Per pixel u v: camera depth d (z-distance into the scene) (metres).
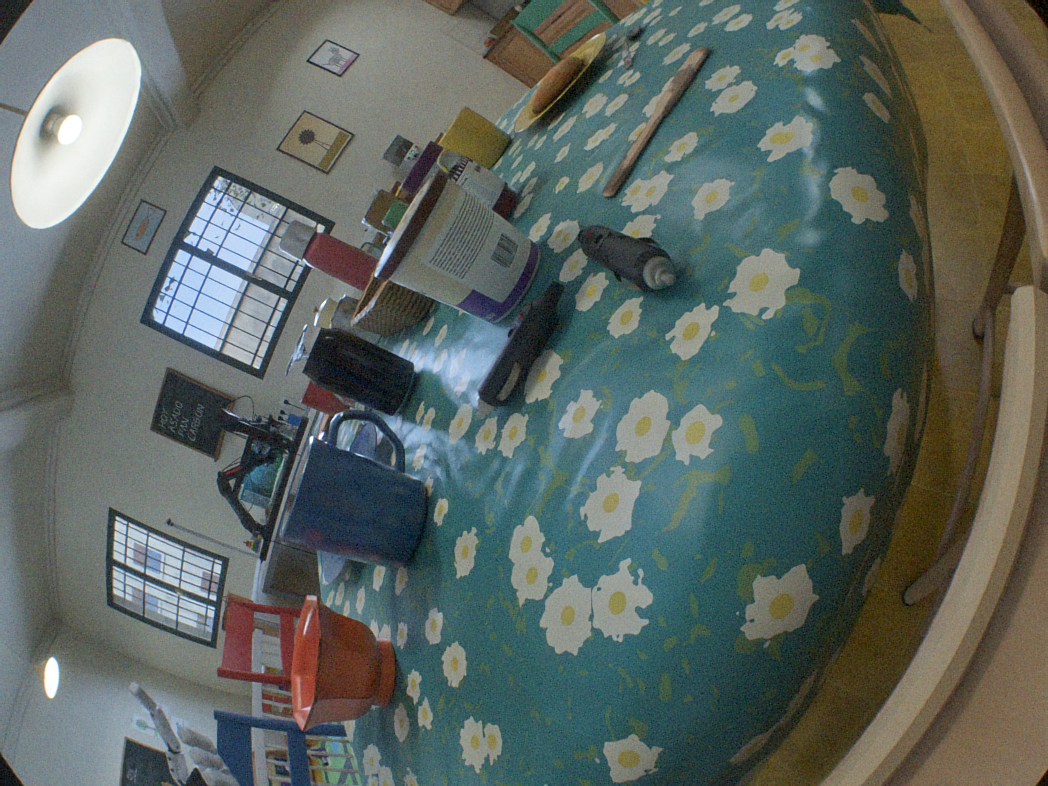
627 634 0.119
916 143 0.146
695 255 0.169
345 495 0.254
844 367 0.103
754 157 0.153
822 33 0.123
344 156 2.835
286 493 1.910
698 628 0.103
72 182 0.387
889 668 0.417
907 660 0.396
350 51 2.572
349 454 0.280
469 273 0.271
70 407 1.893
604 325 0.206
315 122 2.629
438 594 0.236
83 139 0.362
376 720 0.238
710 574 0.108
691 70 0.220
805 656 0.098
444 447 0.310
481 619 0.193
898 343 0.104
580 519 0.168
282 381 2.942
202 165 2.242
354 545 0.258
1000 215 0.404
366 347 0.408
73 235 1.425
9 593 0.912
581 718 0.115
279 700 2.484
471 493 0.250
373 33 2.622
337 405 0.759
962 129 0.469
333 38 2.463
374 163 2.971
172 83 1.456
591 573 0.148
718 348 0.139
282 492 1.909
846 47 0.115
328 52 2.483
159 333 2.342
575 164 0.325
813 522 0.099
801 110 0.131
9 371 1.059
